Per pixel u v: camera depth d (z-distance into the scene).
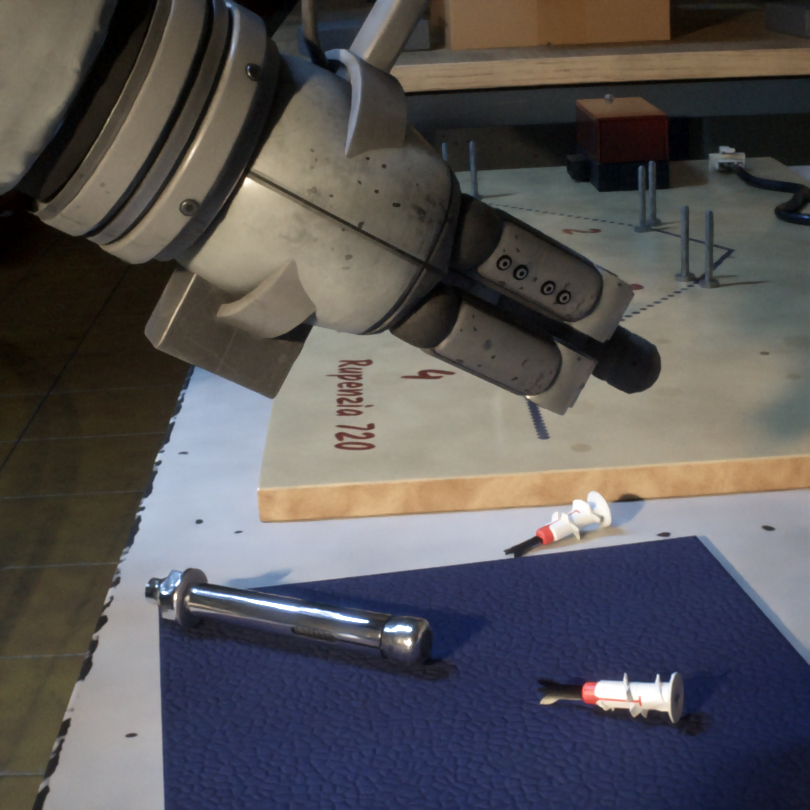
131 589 0.552
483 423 0.662
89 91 0.284
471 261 0.319
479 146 3.420
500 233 0.321
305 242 0.302
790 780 0.401
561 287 0.333
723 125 2.484
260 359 0.335
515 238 0.322
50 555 2.588
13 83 0.274
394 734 0.438
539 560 0.549
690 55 1.350
